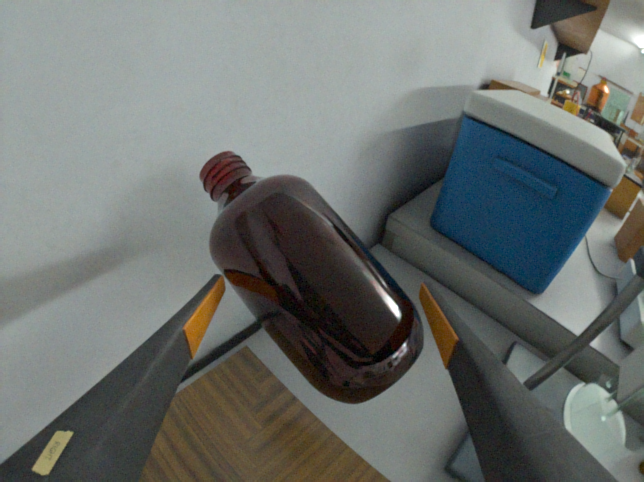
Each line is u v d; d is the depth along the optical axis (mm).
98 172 137
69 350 169
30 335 139
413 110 360
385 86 289
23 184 106
